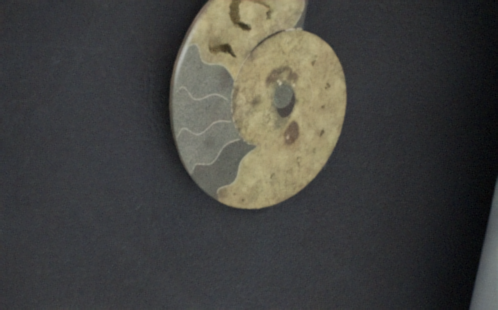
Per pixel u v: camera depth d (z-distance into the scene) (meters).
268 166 0.302
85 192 0.285
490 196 0.377
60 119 0.273
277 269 0.332
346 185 0.336
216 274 0.320
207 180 0.292
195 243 0.311
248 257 0.324
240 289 0.327
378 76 0.327
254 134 0.295
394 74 0.330
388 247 0.357
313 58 0.297
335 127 0.310
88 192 0.285
